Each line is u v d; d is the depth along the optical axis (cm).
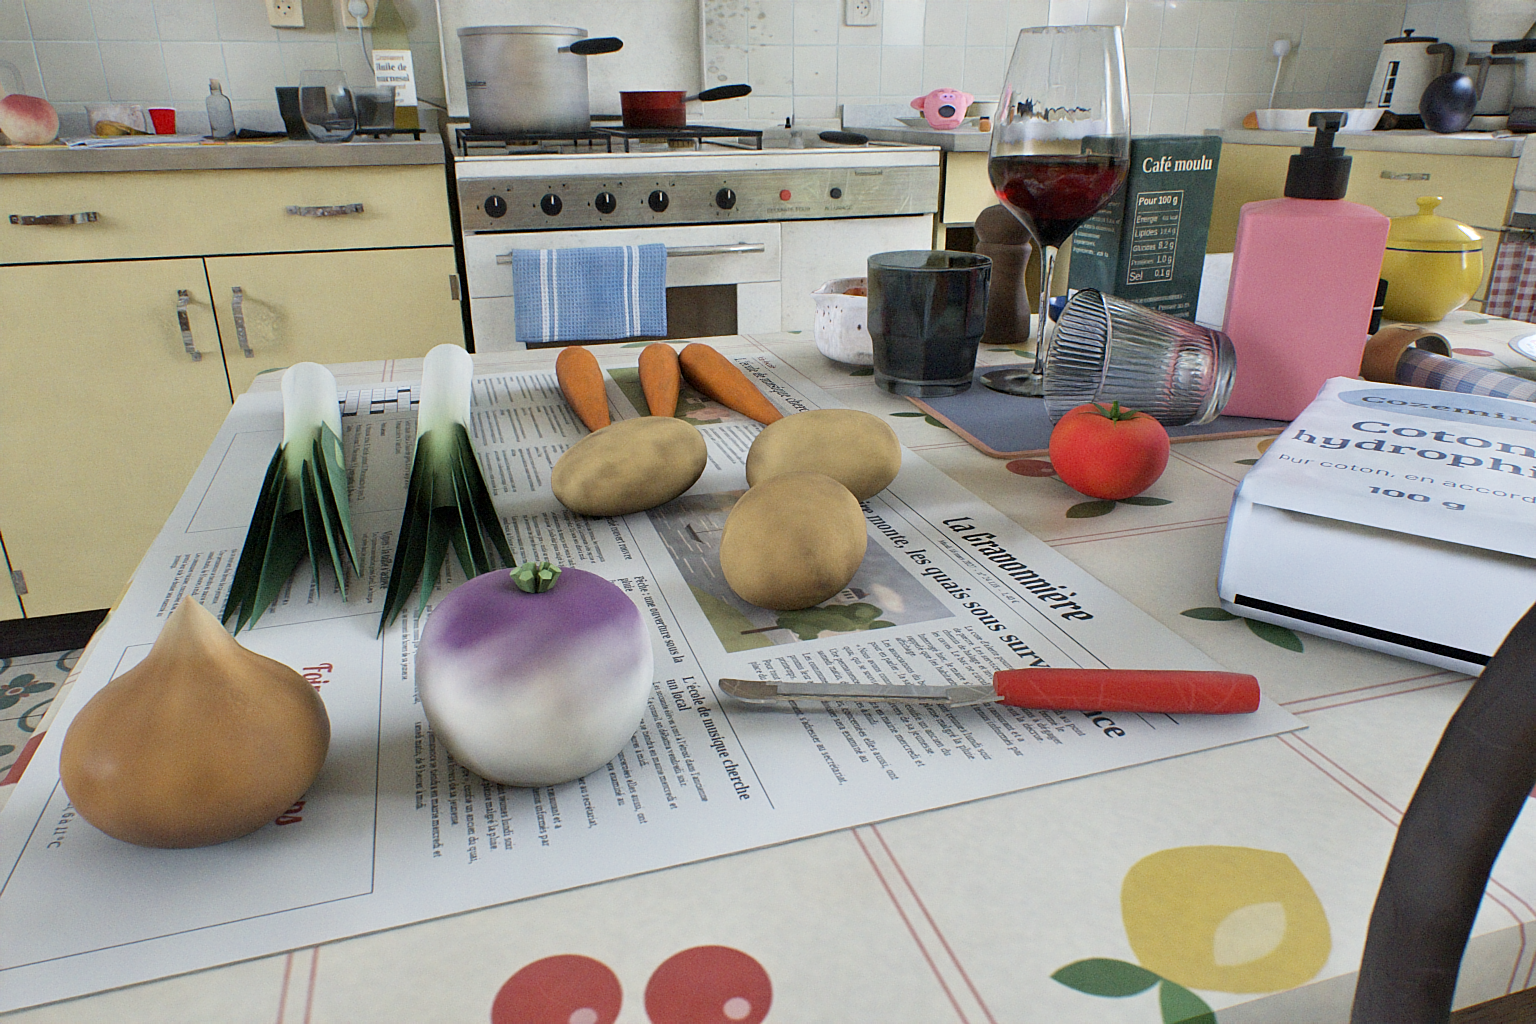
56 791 31.6
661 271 185.1
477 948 25.8
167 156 161.7
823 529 41.2
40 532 178.6
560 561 47.1
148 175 164.5
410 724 34.8
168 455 180.1
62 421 173.4
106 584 184.8
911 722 34.7
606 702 30.0
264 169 168.8
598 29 221.3
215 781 27.2
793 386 75.3
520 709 29.0
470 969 25.1
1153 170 72.2
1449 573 36.1
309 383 64.5
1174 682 34.2
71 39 202.1
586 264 181.4
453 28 213.5
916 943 25.8
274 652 39.5
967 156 202.4
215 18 207.6
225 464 60.0
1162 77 270.7
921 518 51.6
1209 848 29.0
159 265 169.4
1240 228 65.6
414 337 184.8
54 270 165.4
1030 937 26.0
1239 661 38.5
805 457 50.5
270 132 194.6
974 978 24.8
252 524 47.7
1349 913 26.7
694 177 186.9
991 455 60.5
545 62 177.6
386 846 29.2
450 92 217.5
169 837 27.3
